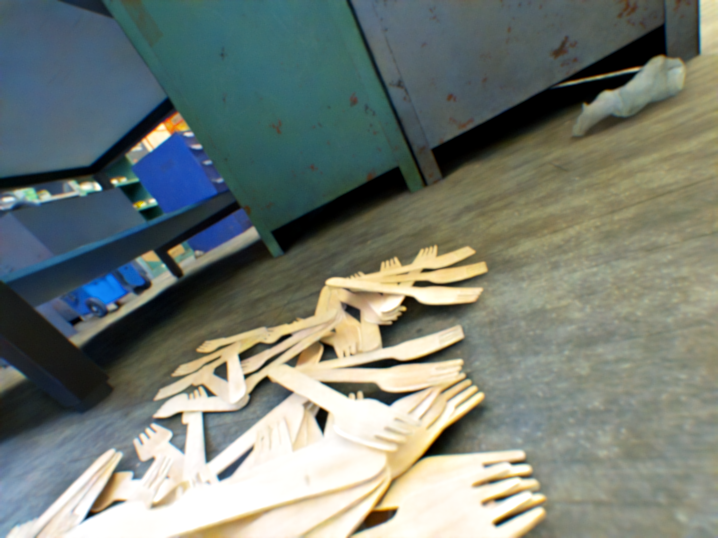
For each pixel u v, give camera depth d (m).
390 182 1.042
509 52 0.570
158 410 0.370
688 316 0.155
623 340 0.159
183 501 0.138
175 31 0.669
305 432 0.189
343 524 0.119
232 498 0.134
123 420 0.397
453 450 0.153
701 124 0.320
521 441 0.141
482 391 0.173
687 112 0.361
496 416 0.157
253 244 1.520
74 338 1.912
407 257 0.398
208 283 1.114
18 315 0.467
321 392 0.199
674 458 0.114
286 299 0.496
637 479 0.114
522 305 0.217
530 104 1.000
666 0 0.510
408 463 0.139
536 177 0.417
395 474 0.137
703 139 0.293
